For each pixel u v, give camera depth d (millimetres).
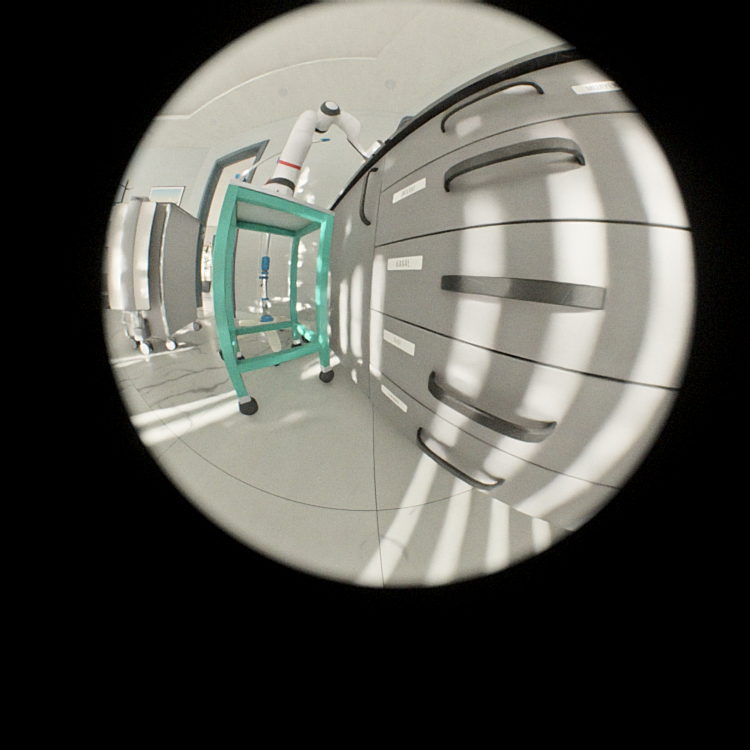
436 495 134
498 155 99
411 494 141
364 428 341
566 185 71
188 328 442
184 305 364
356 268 418
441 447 179
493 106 98
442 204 197
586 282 71
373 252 346
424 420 216
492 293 122
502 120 99
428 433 205
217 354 412
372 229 352
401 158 268
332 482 148
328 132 927
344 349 514
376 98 791
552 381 87
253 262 959
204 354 351
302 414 334
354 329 432
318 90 563
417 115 195
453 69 385
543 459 59
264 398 331
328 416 360
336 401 439
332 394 472
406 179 256
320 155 957
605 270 55
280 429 245
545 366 97
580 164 50
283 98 505
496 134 114
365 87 639
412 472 202
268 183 352
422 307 230
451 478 175
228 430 143
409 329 251
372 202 359
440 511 93
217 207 2117
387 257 301
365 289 373
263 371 469
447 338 194
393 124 1020
